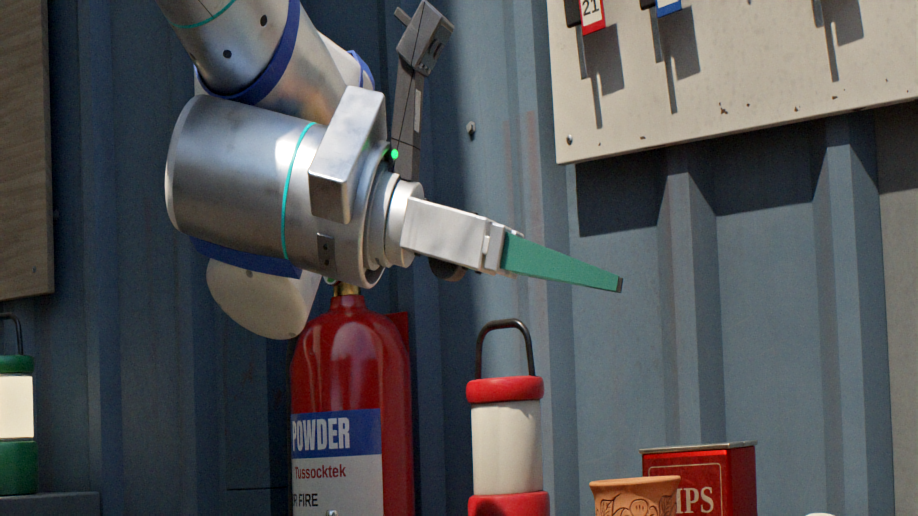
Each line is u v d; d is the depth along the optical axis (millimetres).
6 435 2319
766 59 1597
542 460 1808
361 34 2063
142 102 2366
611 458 1765
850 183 1536
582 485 1792
